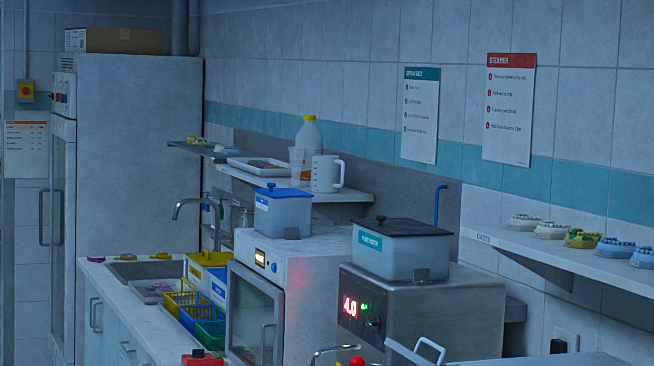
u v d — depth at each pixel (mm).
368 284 2333
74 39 5034
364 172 3230
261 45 4149
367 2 3196
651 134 1986
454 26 2692
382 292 2264
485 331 2326
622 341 2073
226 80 4605
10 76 5291
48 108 5379
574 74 2212
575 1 2207
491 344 2336
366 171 3215
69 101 4732
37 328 5496
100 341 4299
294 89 3802
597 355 1971
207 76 4894
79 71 4699
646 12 1997
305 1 3681
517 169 2422
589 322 2173
